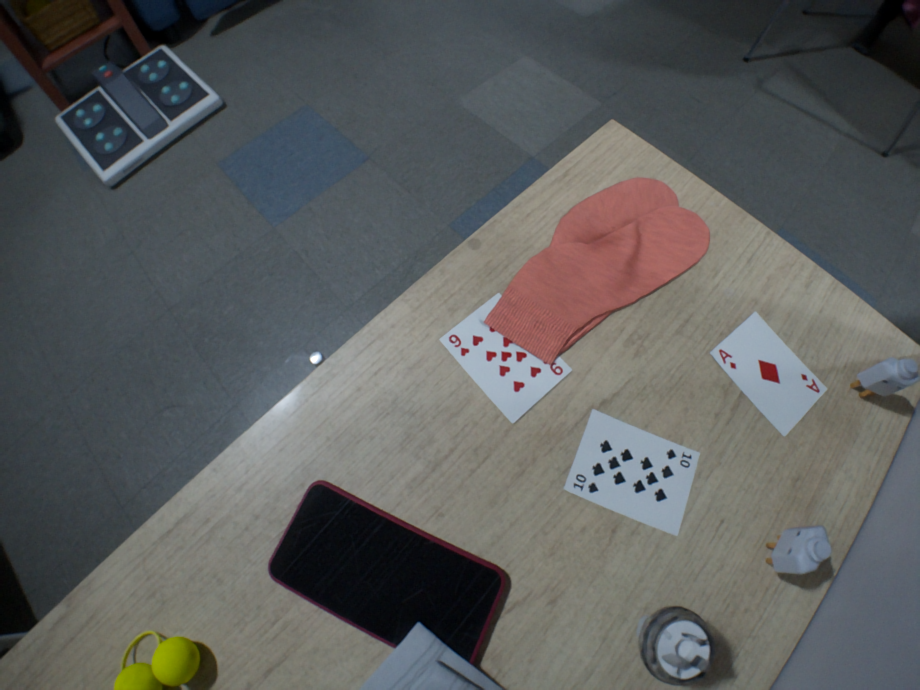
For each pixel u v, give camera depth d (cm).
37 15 108.8
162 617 27.7
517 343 38.2
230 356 97.5
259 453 33.4
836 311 41.3
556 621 29.6
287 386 95.4
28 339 95.5
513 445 34.8
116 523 80.2
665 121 135.8
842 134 139.2
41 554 75.6
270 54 142.7
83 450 85.8
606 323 39.7
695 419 36.3
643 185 46.4
